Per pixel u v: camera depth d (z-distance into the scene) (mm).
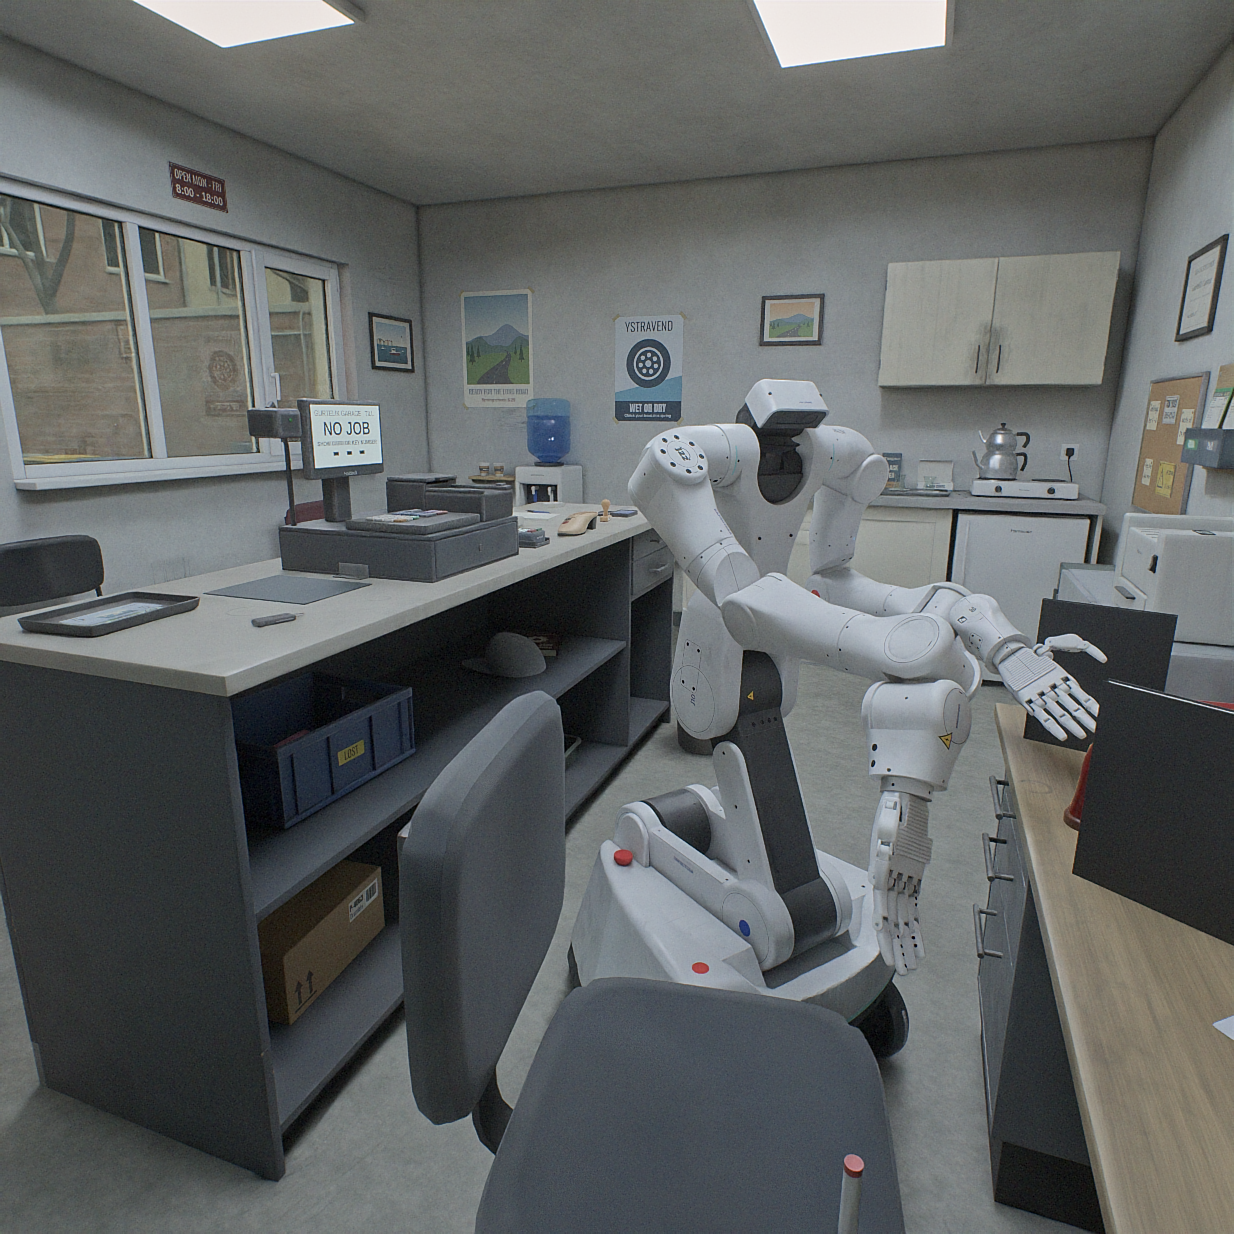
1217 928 868
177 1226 1307
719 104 3369
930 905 2183
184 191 3512
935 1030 1738
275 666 1232
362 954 1814
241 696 1948
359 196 4557
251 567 1946
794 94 3258
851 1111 951
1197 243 2930
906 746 853
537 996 1830
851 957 1476
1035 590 3770
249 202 3847
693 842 1732
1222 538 1505
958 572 3869
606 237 4688
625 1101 970
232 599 1612
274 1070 1492
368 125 3647
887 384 4064
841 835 2545
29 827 1400
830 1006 1407
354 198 4521
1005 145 3847
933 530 3889
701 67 3013
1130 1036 731
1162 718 884
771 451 1353
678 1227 816
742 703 1458
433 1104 757
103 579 3165
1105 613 1296
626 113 3478
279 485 4191
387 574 1813
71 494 3171
